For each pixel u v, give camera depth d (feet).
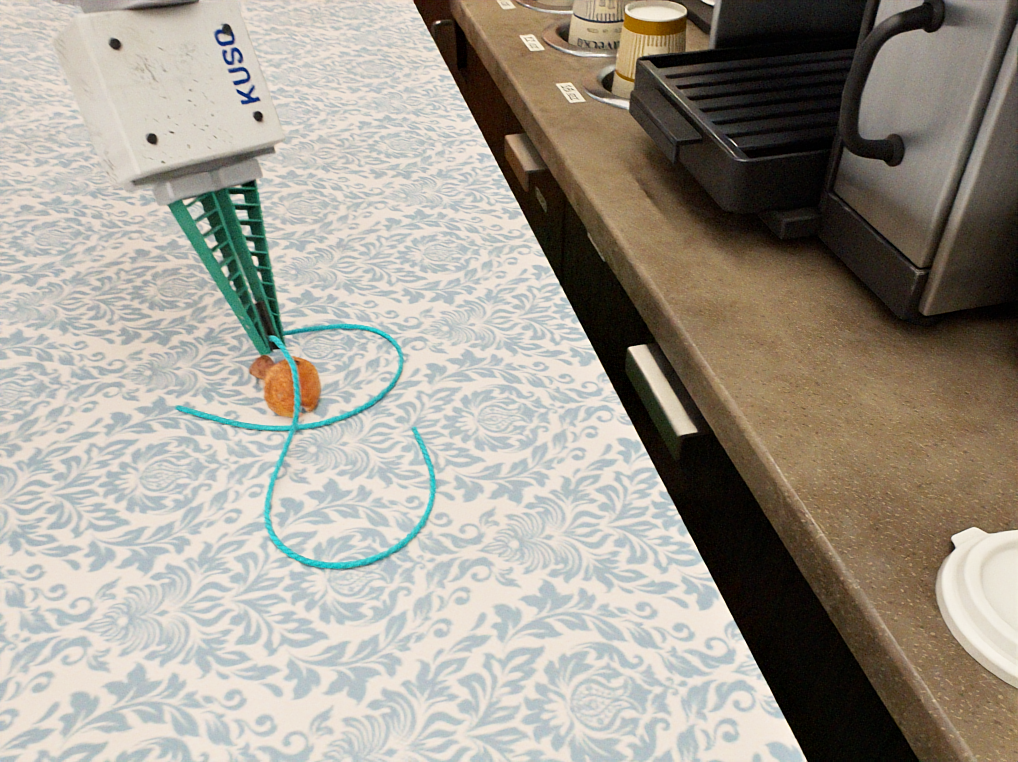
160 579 1.560
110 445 1.818
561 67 3.200
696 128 2.255
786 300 2.082
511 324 2.132
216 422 1.870
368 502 1.697
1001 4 1.548
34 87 3.255
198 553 1.604
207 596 1.533
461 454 1.795
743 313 2.043
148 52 1.652
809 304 2.069
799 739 1.885
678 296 2.096
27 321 2.147
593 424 1.862
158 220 2.515
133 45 1.633
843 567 1.490
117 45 1.608
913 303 1.927
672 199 2.454
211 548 1.613
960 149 1.708
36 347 2.069
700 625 1.485
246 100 1.782
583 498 1.703
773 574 1.879
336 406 1.908
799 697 1.853
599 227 2.429
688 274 2.167
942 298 1.891
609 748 1.322
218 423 1.868
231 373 1.994
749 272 2.173
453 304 2.196
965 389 1.836
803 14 2.658
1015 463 1.672
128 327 2.128
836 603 1.510
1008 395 1.821
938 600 1.433
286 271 2.312
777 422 1.761
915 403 1.803
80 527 1.652
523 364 2.015
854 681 1.624
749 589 2.011
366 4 3.970
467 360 2.027
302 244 2.414
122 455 1.796
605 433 1.841
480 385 1.960
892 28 1.692
